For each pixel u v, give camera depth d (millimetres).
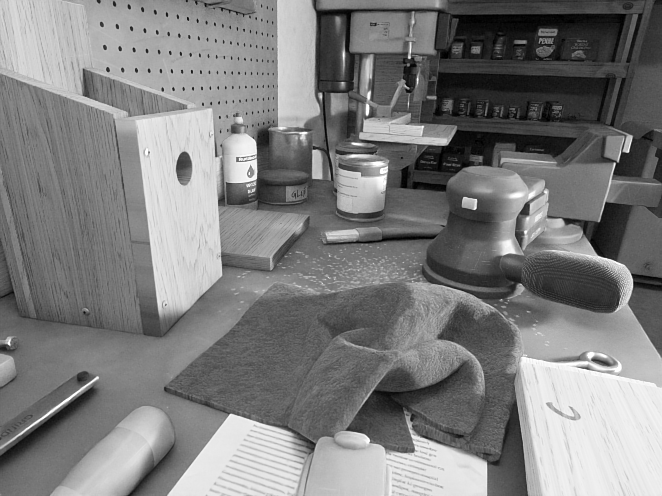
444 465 287
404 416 321
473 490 270
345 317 380
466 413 299
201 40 725
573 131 2715
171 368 372
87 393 340
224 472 276
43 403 307
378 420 311
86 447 292
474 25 3098
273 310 441
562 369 294
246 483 270
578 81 3011
